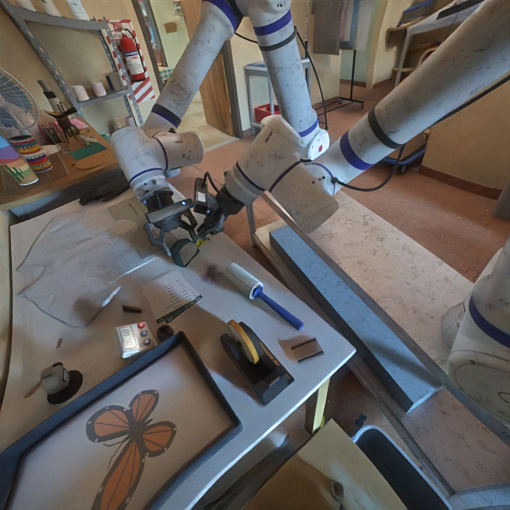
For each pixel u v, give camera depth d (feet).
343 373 4.293
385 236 3.490
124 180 3.979
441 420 3.269
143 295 2.423
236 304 2.238
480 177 7.062
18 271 2.845
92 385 1.861
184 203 2.393
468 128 6.793
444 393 3.464
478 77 1.358
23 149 3.976
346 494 1.917
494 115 6.404
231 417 1.627
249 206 5.841
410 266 3.088
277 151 1.947
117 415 1.678
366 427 2.883
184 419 1.629
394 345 3.680
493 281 1.408
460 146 7.090
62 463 1.555
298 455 2.097
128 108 8.810
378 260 3.207
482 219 6.523
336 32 10.296
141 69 8.066
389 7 13.473
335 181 2.050
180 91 2.881
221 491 2.538
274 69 3.179
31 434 1.624
